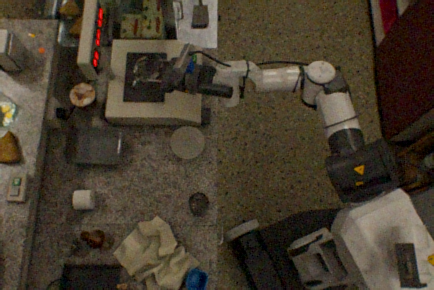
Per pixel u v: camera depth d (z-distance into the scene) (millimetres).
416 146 2179
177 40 1496
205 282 1274
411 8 2056
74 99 1389
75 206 1337
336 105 1046
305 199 2330
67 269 1312
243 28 2691
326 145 2435
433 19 1851
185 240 1357
